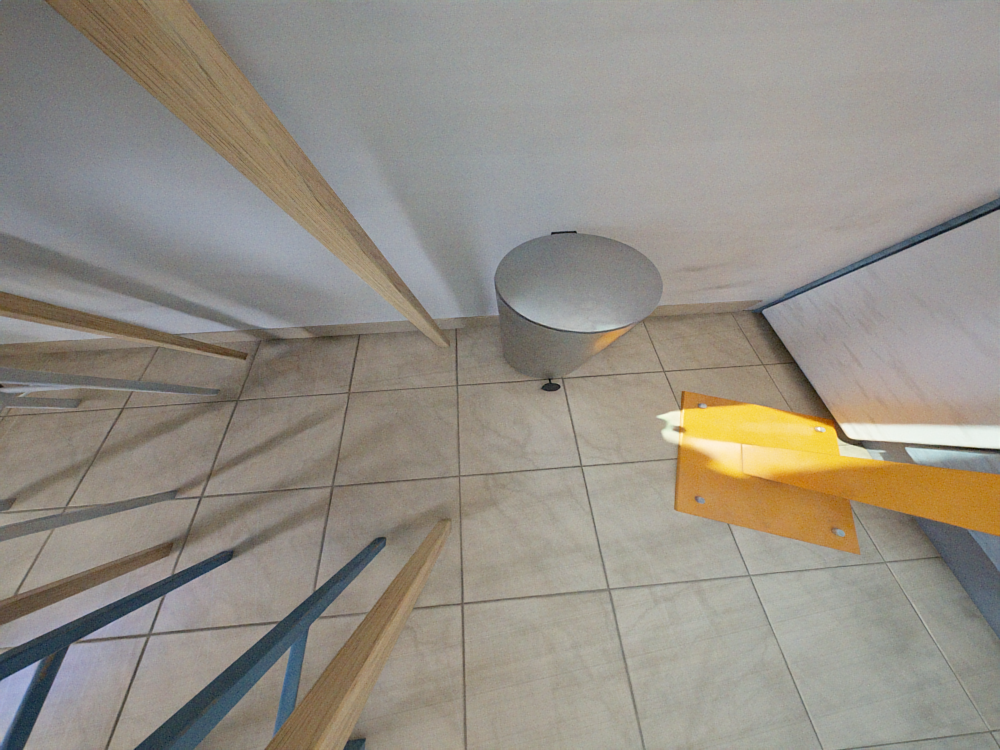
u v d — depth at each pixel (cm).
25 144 22.3
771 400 63.9
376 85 20.1
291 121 22.0
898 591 47.4
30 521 38.0
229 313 55.5
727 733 39.8
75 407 62.5
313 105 21.0
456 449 58.5
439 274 46.5
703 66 20.4
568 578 48.2
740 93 22.3
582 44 18.7
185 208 29.6
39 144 22.4
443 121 22.8
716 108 23.4
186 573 42.7
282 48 17.8
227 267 40.4
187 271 40.6
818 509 52.3
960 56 20.9
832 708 40.9
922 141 27.9
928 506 30.9
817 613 46.0
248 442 59.1
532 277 31.3
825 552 50.0
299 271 42.7
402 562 49.2
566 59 19.4
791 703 41.2
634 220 36.6
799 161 29.2
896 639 44.5
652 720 40.3
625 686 42.0
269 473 56.2
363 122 22.5
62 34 16.5
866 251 49.2
